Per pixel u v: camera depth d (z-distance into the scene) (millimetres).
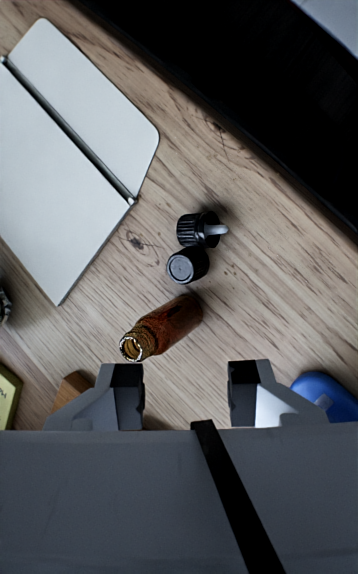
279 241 264
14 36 316
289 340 276
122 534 83
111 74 287
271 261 269
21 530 83
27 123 322
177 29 926
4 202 352
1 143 339
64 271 339
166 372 325
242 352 293
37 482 95
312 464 98
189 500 91
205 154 271
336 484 93
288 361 280
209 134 267
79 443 107
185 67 1025
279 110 954
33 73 314
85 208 315
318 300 261
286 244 262
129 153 294
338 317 258
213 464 93
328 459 100
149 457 102
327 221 249
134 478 96
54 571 77
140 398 149
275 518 86
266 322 280
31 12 304
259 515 86
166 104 275
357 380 262
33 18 304
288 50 912
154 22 853
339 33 302
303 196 254
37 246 346
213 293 292
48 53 304
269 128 974
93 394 140
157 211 296
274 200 259
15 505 89
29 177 333
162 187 290
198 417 322
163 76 274
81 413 131
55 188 324
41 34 303
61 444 106
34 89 317
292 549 79
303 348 273
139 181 295
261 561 64
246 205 268
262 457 101
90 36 287
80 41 291
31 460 101
